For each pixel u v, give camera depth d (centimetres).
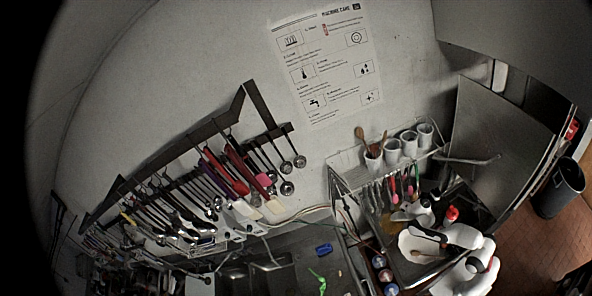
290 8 59.4
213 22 53.1
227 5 50.9
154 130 68.4
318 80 81.7
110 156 62.1
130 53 42.8
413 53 84.3
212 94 70.8
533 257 100.8
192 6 45.3
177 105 67.1
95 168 58.9
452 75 99.0
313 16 63.6
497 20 38.7
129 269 140.3
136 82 51.7
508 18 33.3
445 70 95.4
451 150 103.4
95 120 46.8
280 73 75.3
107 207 51.1
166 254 134.2
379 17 69.4
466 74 101.2
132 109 57.2
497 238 147.4
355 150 113.9
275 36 64.8
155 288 125.9
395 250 121.2
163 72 56.0
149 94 58.1
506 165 59.6
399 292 155.9
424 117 113.9
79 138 43.1
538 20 21.1
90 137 48.6
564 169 97.0
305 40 69.2
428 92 102.3
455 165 103.8
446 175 131.0
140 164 74.4
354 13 66.1
